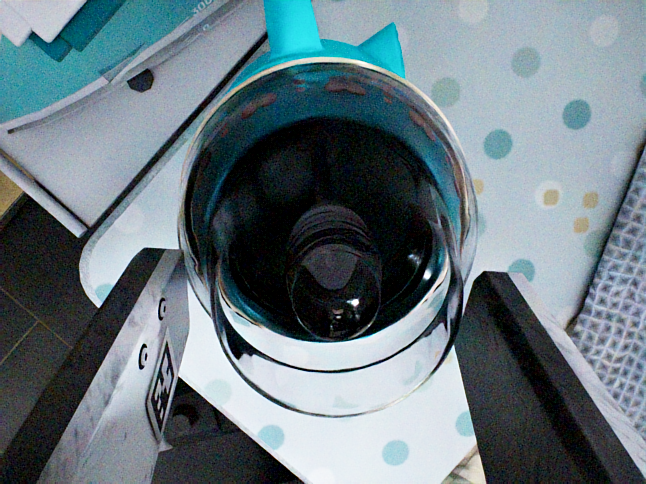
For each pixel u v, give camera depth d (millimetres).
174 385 95
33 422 56
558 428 64
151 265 88
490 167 307
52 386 61
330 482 326
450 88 301
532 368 73
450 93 301
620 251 304
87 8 230
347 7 294
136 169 315
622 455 59
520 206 310
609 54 302
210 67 310
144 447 77
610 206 312
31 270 1176
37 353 1198
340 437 323
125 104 311
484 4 296
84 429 56
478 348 92
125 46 271
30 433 55
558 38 300
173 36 288
